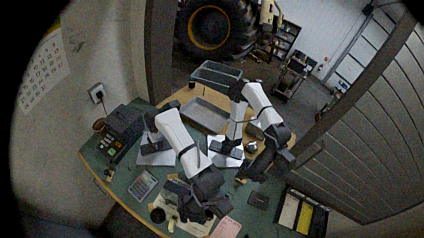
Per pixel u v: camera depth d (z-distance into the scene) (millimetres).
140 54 559
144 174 609
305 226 698
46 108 206
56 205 362
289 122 2834
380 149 387
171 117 326
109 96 611
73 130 439
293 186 819
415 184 333
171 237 523
